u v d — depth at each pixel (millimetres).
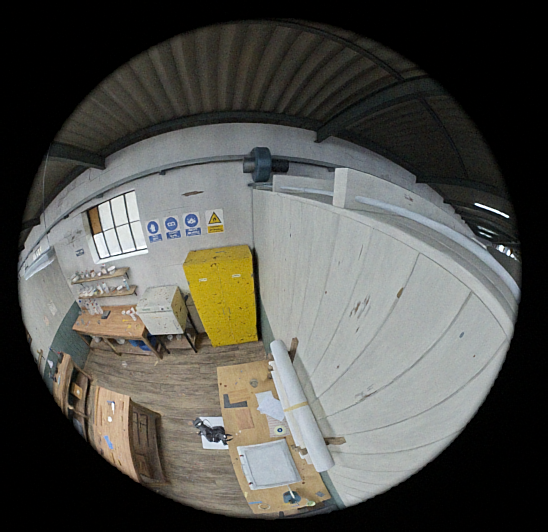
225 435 686
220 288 2066
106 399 684
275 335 1641
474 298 86
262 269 1917
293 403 638
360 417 325
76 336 1386
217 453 995
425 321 193
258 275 2316
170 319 1991
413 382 184
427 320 188
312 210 600
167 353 2456
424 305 199
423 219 209
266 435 931
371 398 305
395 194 433
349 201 409
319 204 542
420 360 185
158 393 1673
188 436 1148
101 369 1511
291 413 707
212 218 2007
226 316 2353
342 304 484
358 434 298
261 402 1273
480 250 82
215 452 1005
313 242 640
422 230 310
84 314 1766
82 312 1785
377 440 198
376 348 327
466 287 106
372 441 215
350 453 285
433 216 569
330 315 562
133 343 2186
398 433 142
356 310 416
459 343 101
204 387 2000
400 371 232
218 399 1848
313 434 454
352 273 424
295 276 890
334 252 502
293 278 919
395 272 274
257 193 1665
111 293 1847
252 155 1548
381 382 284
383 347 303
